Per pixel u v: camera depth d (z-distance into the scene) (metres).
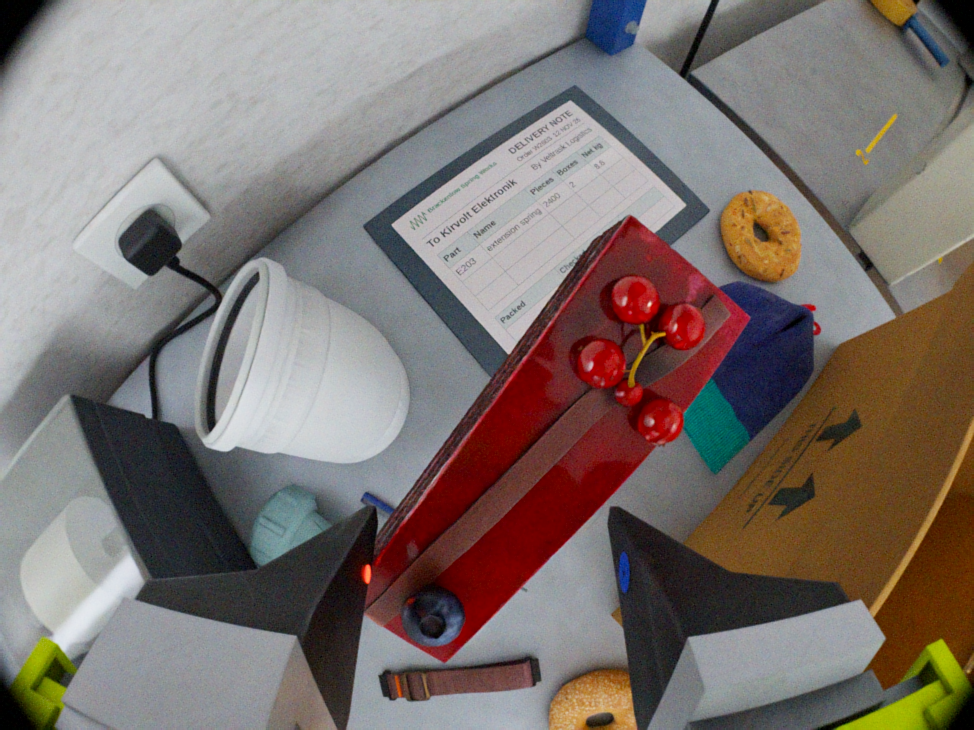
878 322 0.412
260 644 0.068
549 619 0.361
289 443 0.283
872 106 0.535
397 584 0.122
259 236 0.419
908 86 0.556
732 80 0.526
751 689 0.061
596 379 0.107
